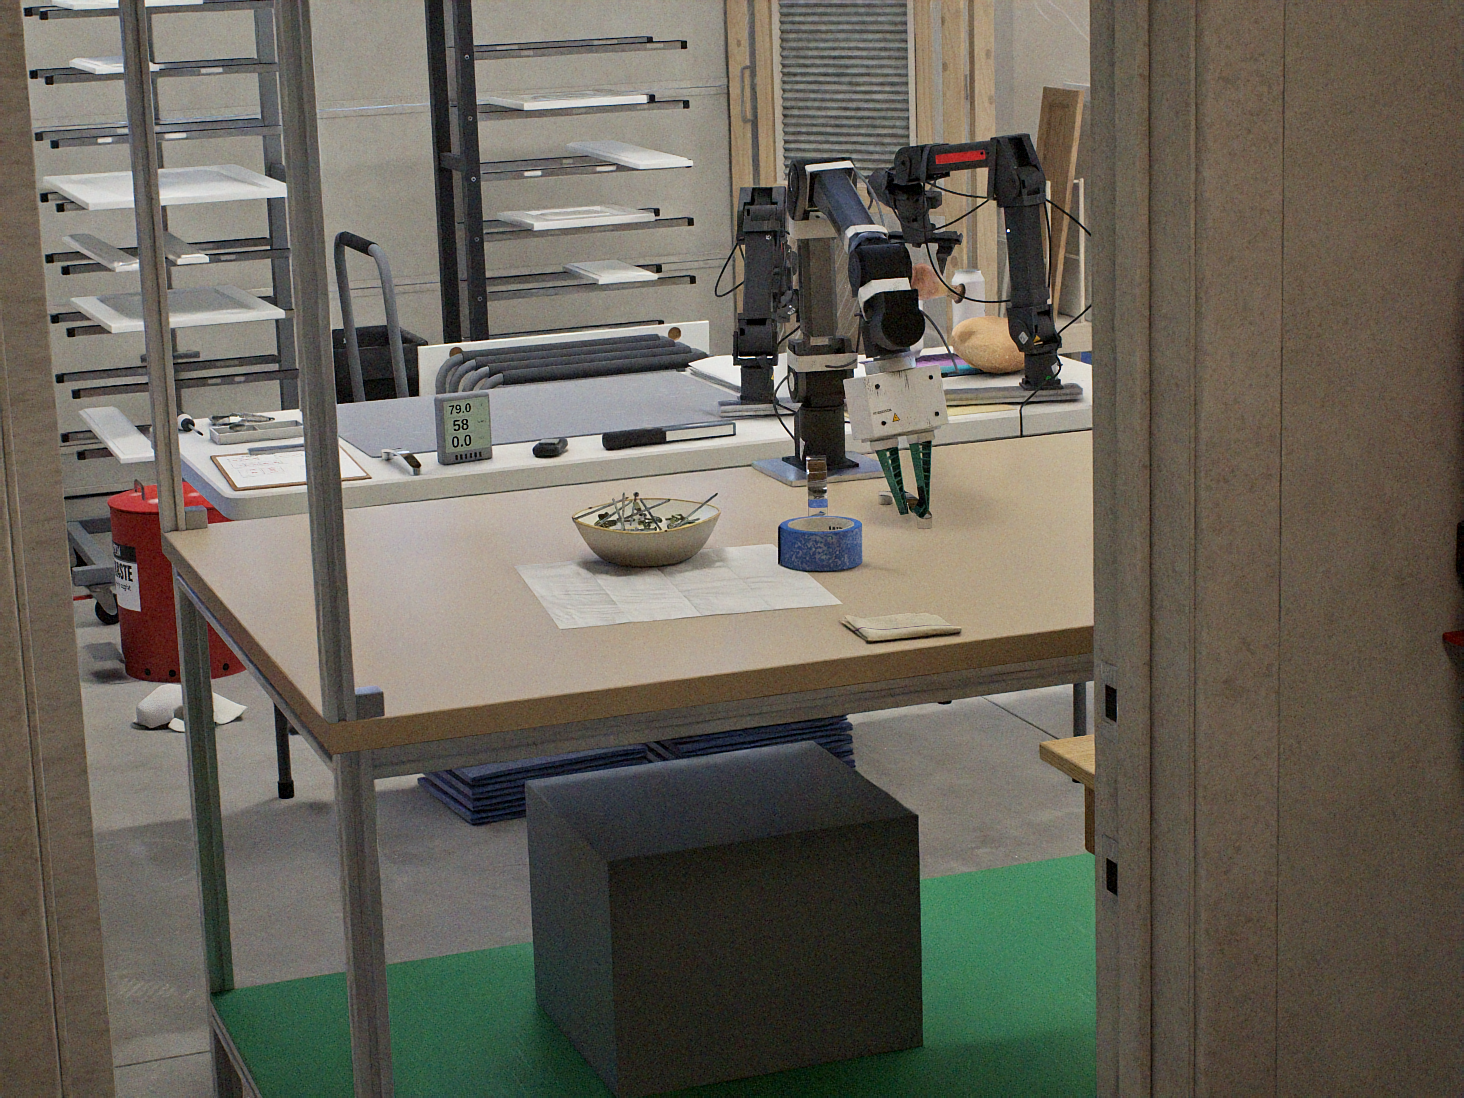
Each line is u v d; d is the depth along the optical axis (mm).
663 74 8922
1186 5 2025
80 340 8447
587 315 8989
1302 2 2054
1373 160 2101
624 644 3265
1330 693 2178
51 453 1952
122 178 7322
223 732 6119
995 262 8569
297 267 2889
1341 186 2095
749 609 3397
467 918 4971
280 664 3231
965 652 3232
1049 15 9553
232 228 8541
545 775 5500
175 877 5228
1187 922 2173
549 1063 3764
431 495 4939
